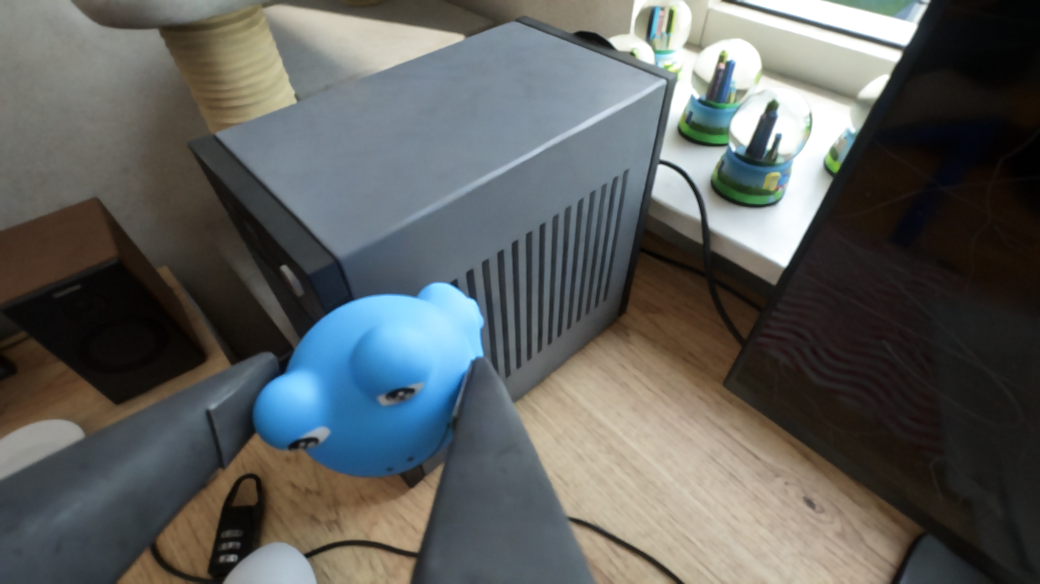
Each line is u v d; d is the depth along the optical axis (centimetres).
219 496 40.8
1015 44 15.1
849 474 29.1
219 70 43.8
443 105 31.0
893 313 22.1
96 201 70.8
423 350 14.4
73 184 81.9
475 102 31.1
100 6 34.9
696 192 43.6
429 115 30.2
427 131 29.0
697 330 50.8
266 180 26.1
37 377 79.0
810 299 24.9
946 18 15.9
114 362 70.3
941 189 18.4
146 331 70.6
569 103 30.8
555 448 42.8
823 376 26.8
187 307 88.1
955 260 19.3
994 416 21.2
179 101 85.7
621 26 64.2
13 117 72.8
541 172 28.7
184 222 97.2
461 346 16.7
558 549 8.6
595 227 36.9
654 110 33.5
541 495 9.9
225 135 29.2
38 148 76.5
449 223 25.7
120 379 72.3
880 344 23.4
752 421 44.0
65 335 64.0
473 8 83.1
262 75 46.1
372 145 28.1
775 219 43.4
